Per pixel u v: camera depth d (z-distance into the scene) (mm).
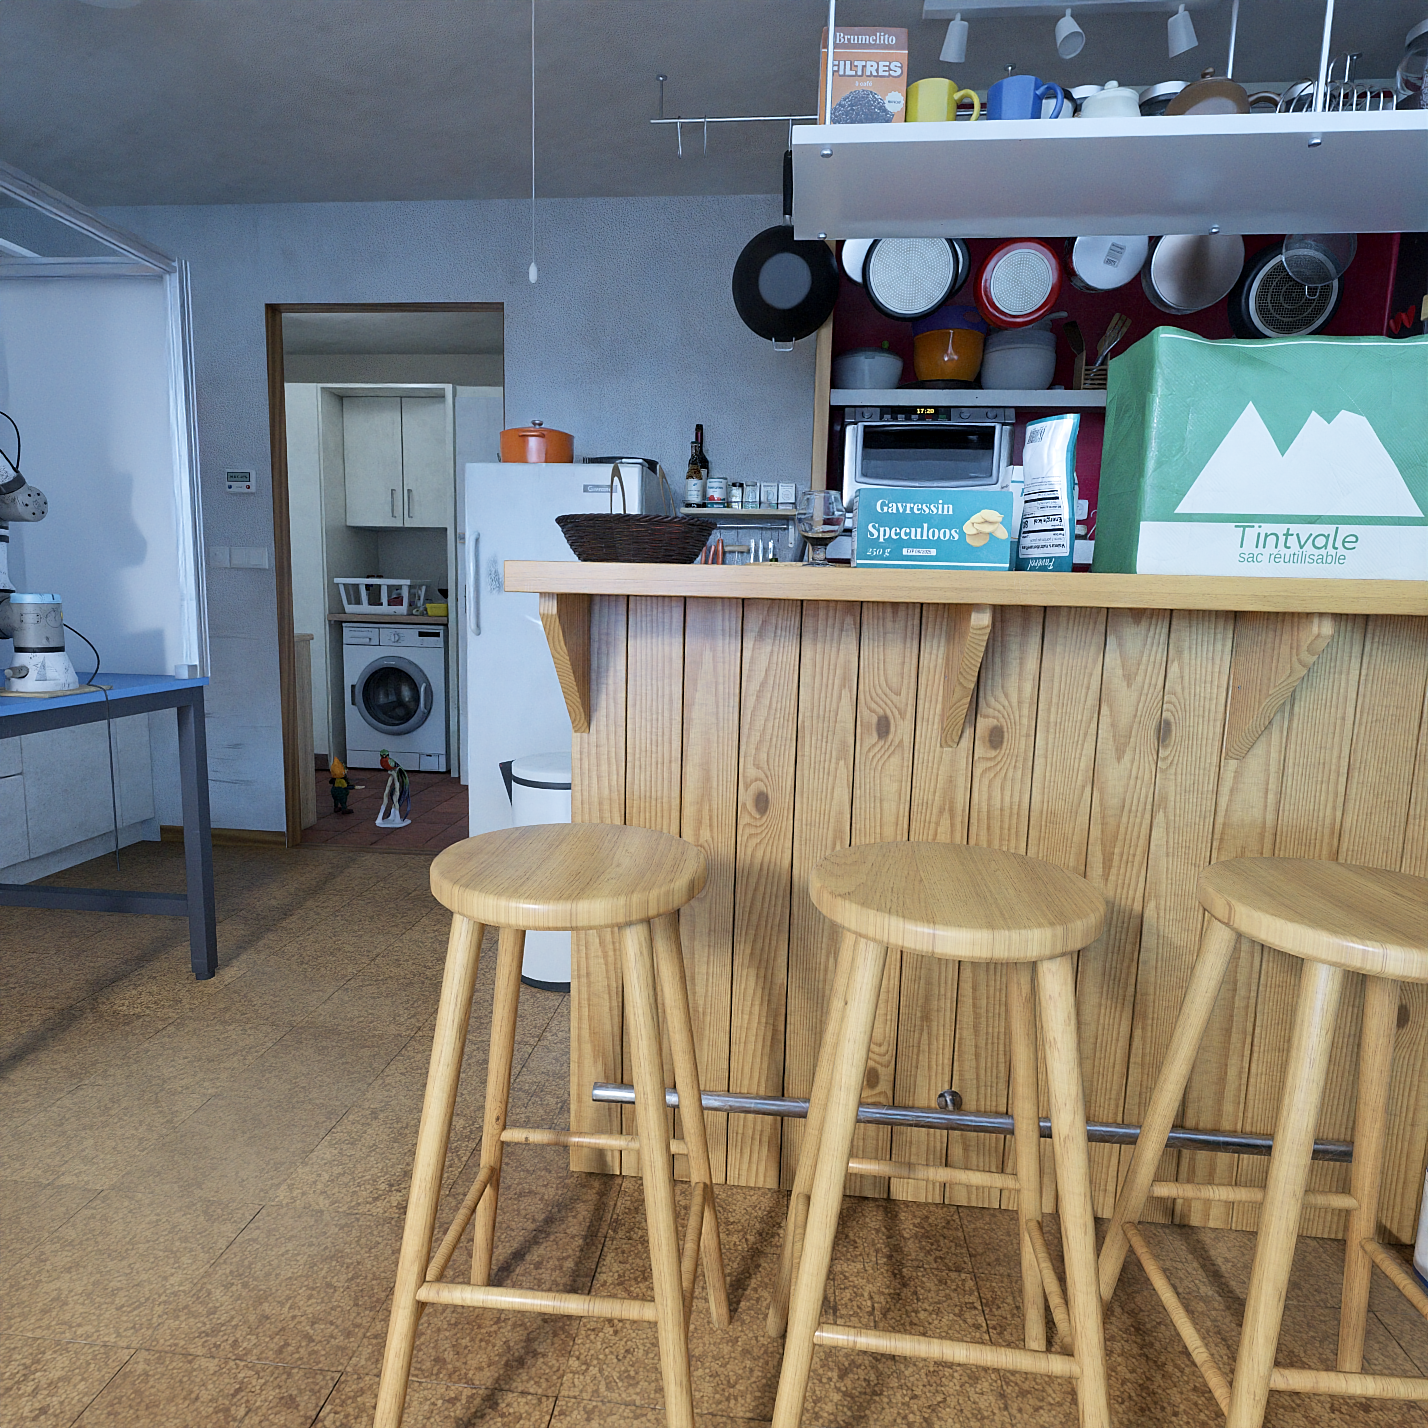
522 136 2759
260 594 3500
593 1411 1178
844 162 1335
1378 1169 1142
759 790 1527
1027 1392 1222
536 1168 1668
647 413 3258
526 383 3288
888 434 2785
